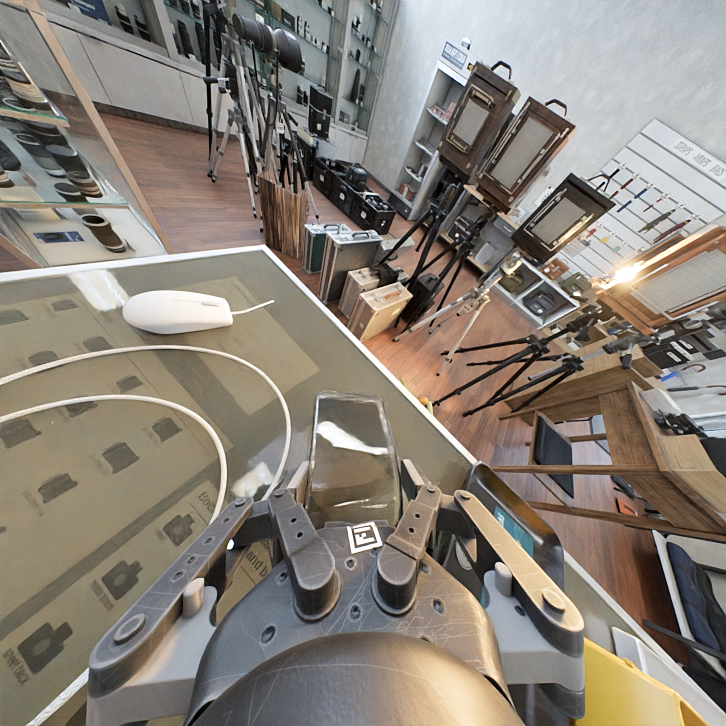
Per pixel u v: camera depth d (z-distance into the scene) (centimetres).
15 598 8.9
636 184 205.3
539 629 5.4
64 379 13.1
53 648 8.6
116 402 13.5
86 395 13.1
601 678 13.0
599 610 19.2
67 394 12.8
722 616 114.4
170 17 169.6
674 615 130.4
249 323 20.4
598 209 64.5
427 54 250.3
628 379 115.8
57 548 9.9
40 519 10.1
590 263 254.3
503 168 80.4
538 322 296.7
